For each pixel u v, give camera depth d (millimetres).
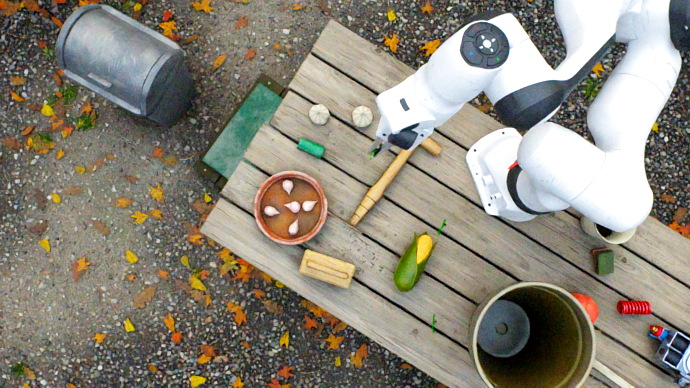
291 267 1353
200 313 2153
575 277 1370
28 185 2162
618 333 1365
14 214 2151
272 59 2217
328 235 1360
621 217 1005
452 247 1366
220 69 2210
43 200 2154
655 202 2229
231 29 2218
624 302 1345
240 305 2159
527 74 825
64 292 2140
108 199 2165
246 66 2213
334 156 1372
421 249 1310
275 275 1351
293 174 1340
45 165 2168
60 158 2170
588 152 999
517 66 827
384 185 1343
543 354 1282
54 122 2171
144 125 2186
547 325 1290
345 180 1369
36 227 2146
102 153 2175
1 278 2138
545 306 1266
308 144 1350
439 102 849
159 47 1753
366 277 1356
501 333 1357
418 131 952
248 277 2156
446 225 1369
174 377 2132
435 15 2247
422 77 855
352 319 1350
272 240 1355
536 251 1371
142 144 2182
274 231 1351
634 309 1338
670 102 2247
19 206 2157
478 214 1373
